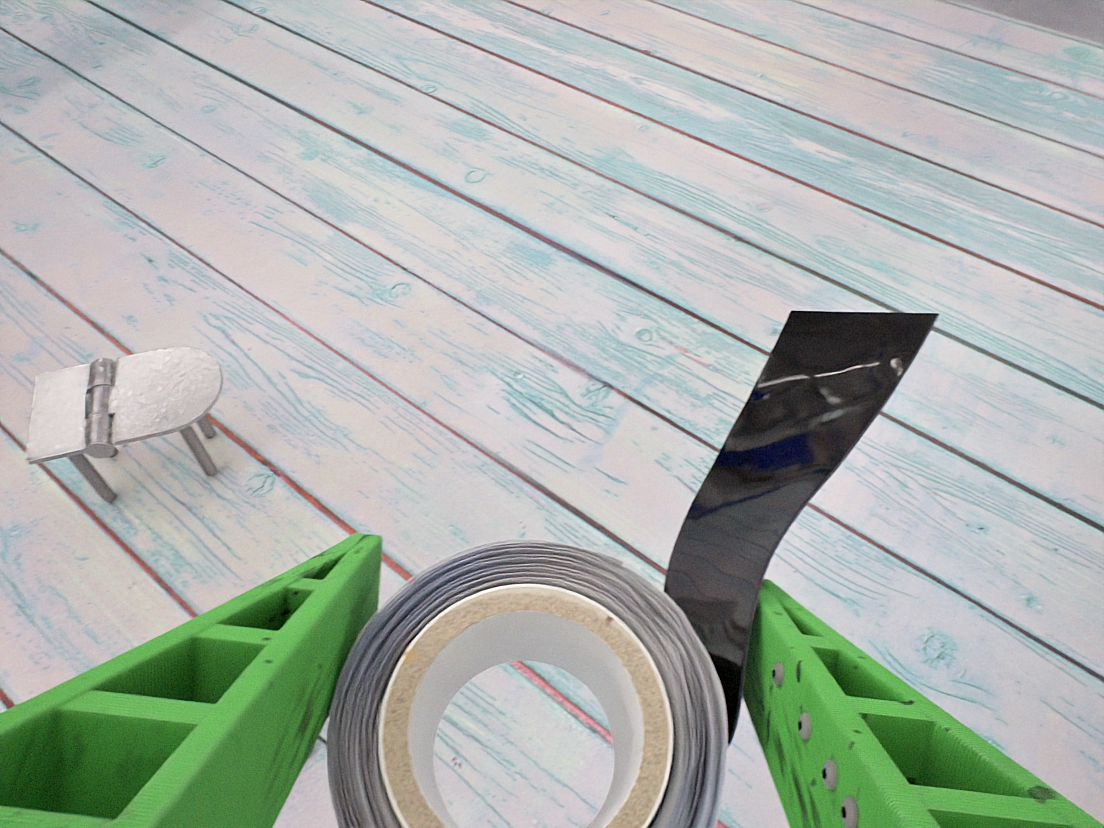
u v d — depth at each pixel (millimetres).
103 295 465
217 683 77
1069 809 63
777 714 90
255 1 676
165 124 569
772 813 293
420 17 654
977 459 384
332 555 102
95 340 444
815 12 644
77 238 496
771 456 125
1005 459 383
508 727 314
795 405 132
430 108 574
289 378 424
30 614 346
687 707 91
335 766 89
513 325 444
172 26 654
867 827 64
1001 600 341
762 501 117
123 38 644
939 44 611
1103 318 437
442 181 523
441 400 413
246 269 476
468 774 303
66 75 612
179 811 53
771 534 108
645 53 612
